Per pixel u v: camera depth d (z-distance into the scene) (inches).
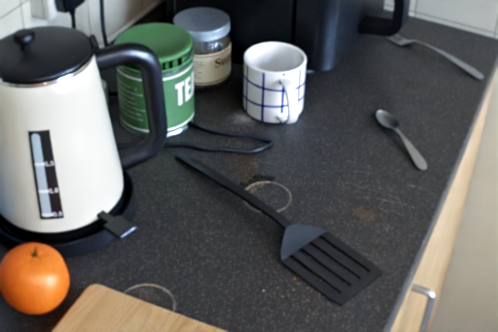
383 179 38.52
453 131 41.98
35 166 31.33
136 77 38.87
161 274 33.11
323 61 44.16
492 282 63.80
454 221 53.58
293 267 33.40
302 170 38.99
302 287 32.64
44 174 31.56
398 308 32.68
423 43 48.71
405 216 36.32
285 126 42.02
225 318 31.21
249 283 32.79
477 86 45.87
